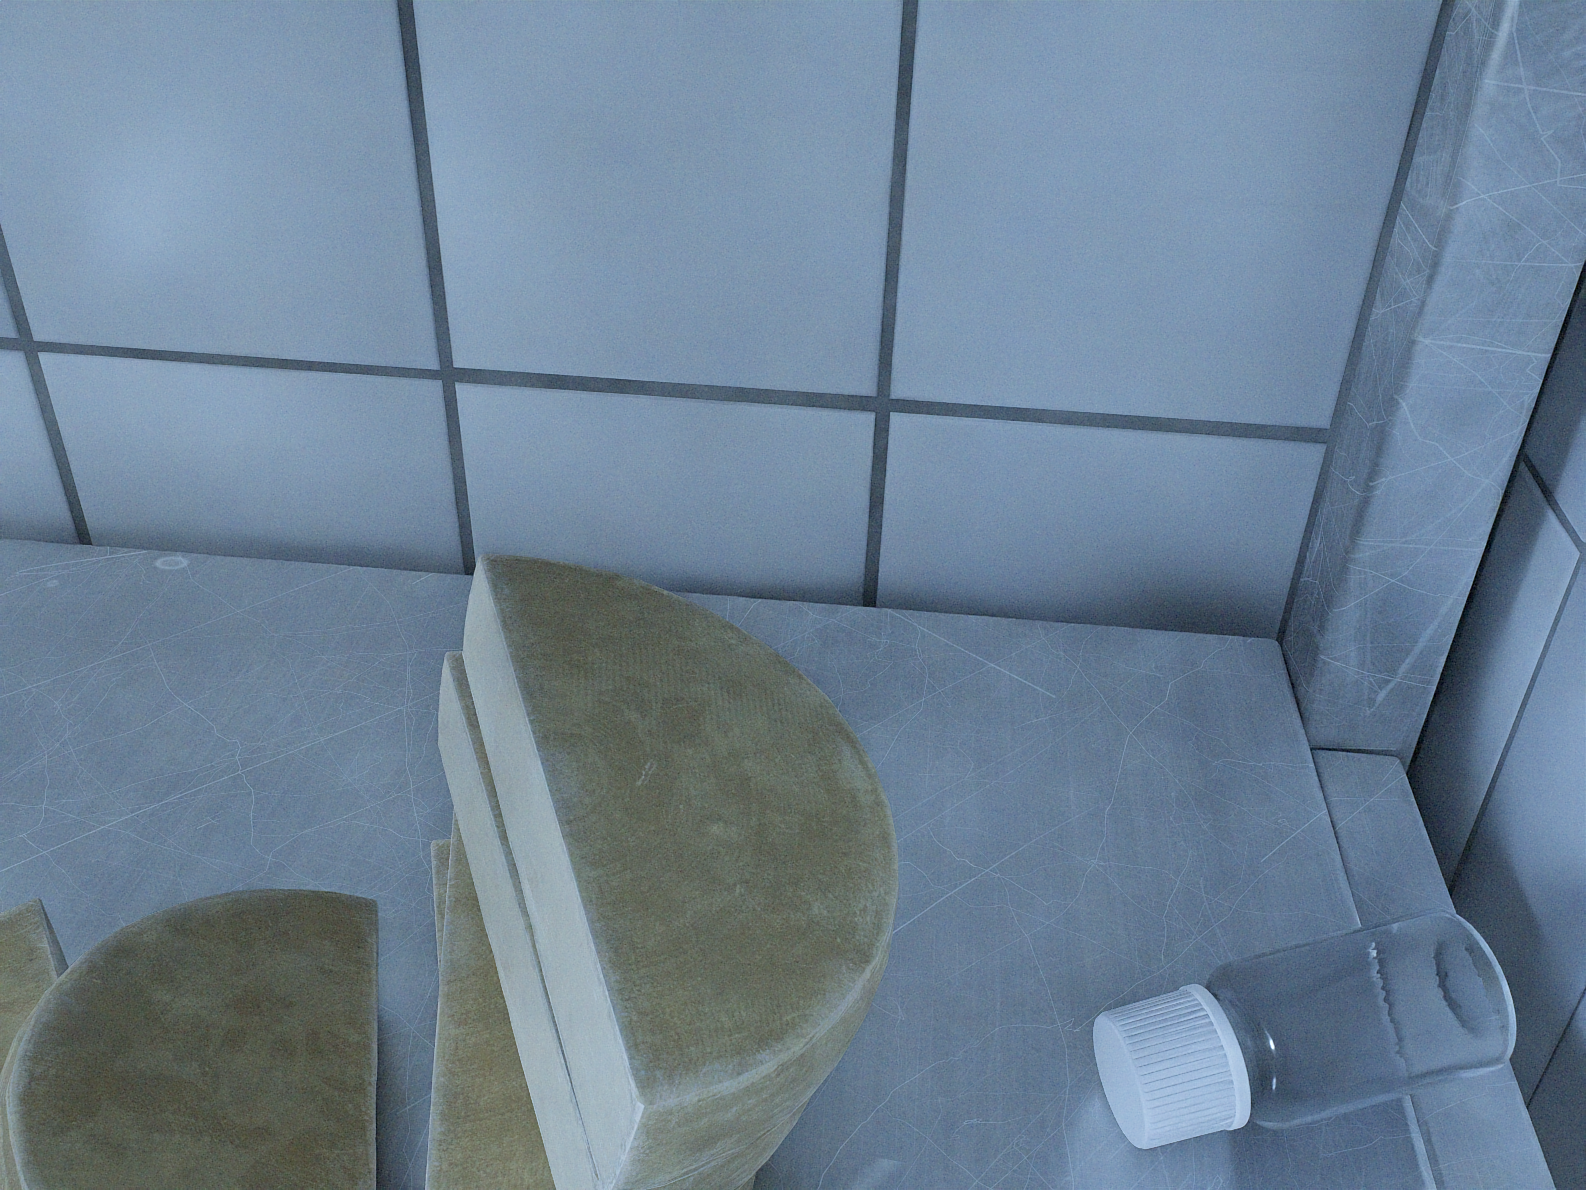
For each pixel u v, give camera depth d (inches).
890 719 18.37
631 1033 9.17
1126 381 19.50
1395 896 16.95
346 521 22.01
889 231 18.74
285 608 19.94
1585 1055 16.52
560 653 11.79
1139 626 21.66
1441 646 18.07
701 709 11.67
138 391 21.09
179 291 20.13
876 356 19.67
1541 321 15.66
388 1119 13.47
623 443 20.78
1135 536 20.82
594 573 12.76
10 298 20.52
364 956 13.53
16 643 19.14
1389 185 17.75
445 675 13.36
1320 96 17.24
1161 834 16.82
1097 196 18.15
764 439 20.51
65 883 15.74
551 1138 10.67
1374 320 17.12
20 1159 10.21
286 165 18.96
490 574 12.37
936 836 16.69
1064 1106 13.79
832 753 11.70
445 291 19.76
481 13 17.65
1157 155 17.80
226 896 13.41
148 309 20.33
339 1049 12.39
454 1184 10.54
